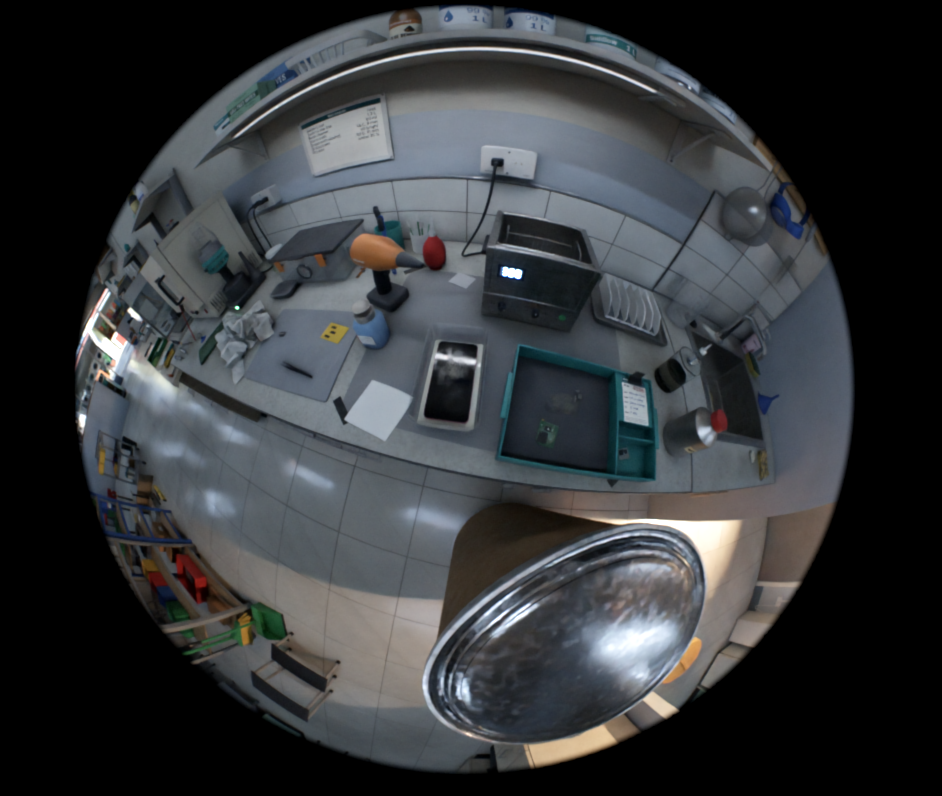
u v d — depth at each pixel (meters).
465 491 1.103
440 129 0.290
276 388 0.393
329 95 0.155
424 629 0.759
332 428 0.362
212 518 0.866
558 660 0.161
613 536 0.255
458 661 0.170
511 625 0.200
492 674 0.156
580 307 0.373
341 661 0.573
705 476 0.309
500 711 0.105
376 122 0.259
